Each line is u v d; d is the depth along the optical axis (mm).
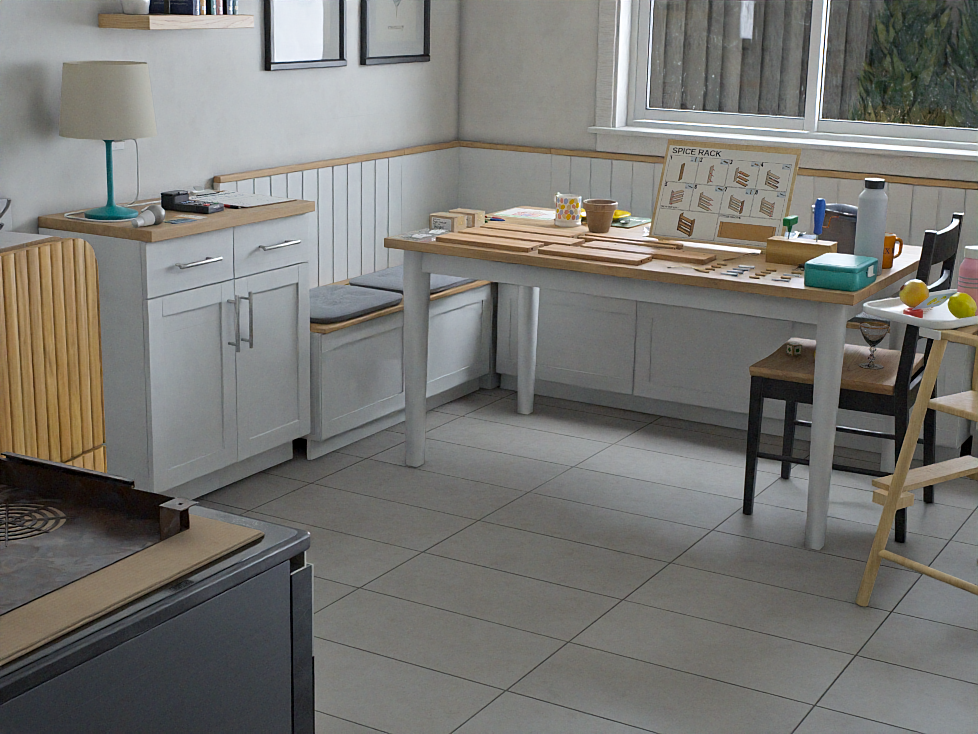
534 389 5806
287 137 5228
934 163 5243
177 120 4733
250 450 4631
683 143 4783
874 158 5345
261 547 1662
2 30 4084
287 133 5225
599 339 5577
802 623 3755
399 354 5254
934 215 5266
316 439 4915
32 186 4254
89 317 2549
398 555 4142
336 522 4384
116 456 4319
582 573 4043
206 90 4831
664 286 4327
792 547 4266
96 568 1570
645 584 3978
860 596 3859
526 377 5497
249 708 1661
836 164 5418
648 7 5789
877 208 4207
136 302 4159
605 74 5801
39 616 1453
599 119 5850
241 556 1635
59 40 4265
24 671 1358
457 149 6177
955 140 5346
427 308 4803
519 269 4558
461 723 3209
